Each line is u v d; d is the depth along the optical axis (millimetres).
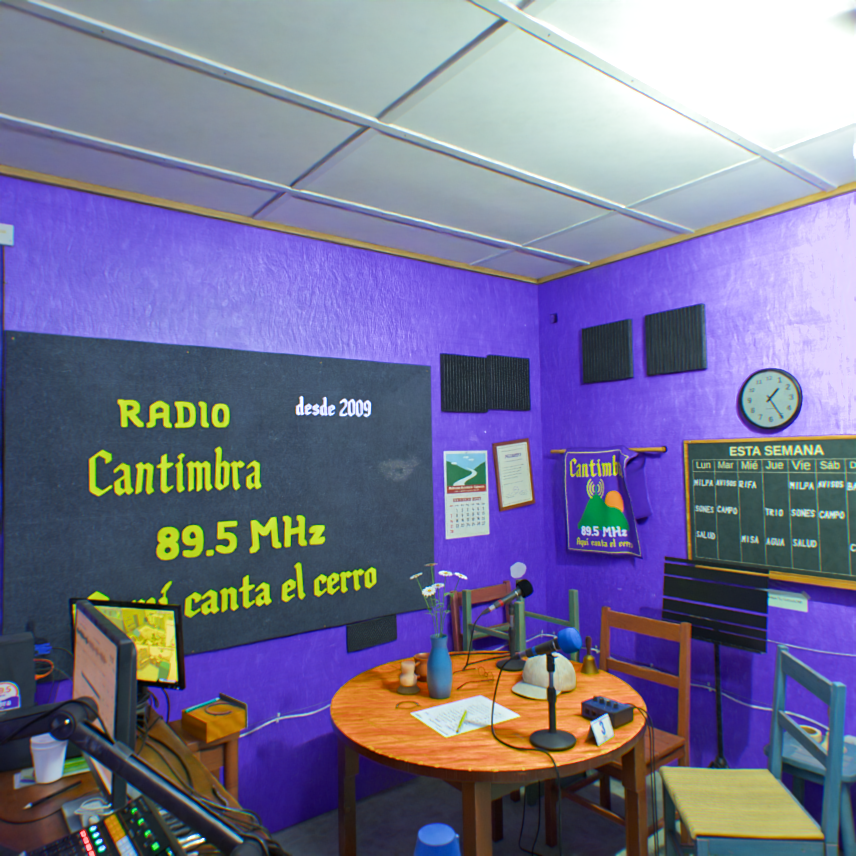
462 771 1716
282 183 2452
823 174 2463
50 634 2272
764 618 2556
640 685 3291
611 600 3438
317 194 2548
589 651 2453
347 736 1934
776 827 1944
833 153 2289
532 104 1930
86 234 2425
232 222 2763
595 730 1847
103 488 2396
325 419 2962
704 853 1920
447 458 3403
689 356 3071
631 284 3366
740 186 2561
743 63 1746
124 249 2503
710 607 2734
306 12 1513
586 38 1628
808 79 1827
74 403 2352
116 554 2411
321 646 2922
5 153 2173
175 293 2610
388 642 3136
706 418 3030
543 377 3843
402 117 1990
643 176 2451
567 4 1503
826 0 1506
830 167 2403
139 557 2458
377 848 2625
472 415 3530
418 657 2428
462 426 3483
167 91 1826
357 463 3052
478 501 3514
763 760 2802
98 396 2400
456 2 1489
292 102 1895
